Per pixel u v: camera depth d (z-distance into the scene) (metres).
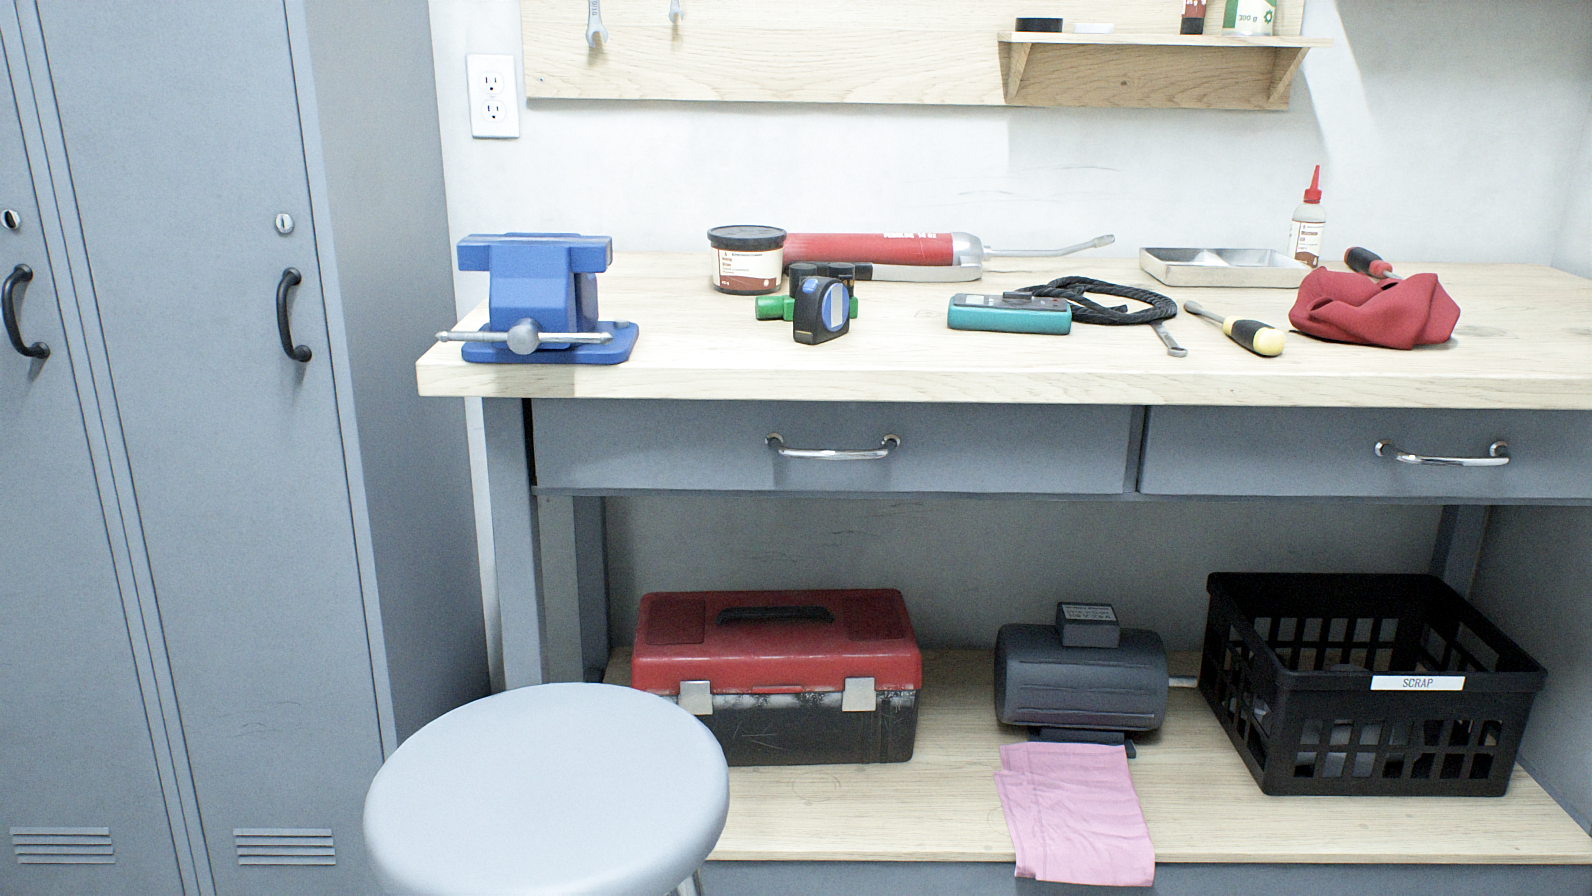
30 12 1.204
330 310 1.318
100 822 1.561
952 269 1.557
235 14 1.207
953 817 1.527
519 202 1.724
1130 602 1.971
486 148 1.696
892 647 1.586
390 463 1.485
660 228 1.740
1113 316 1.340
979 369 1.180
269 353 1.335
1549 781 1.763
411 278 1.561
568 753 1.053
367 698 1.498
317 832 1.568
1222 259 1.612
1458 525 1.824
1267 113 1.691
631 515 1.904
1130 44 1.637
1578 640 1.702
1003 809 1.541
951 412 1.254
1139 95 1.661
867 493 1.302
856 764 1.632
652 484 1.280
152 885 1.598
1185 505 1.909
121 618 1.453
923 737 1.697
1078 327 1.346
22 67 1.223
